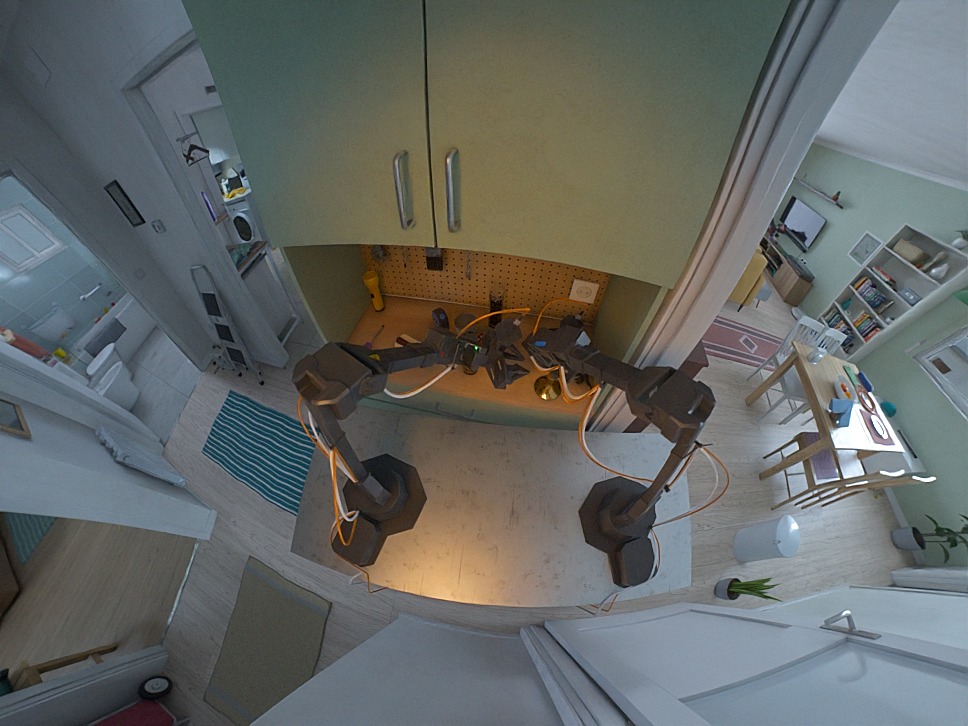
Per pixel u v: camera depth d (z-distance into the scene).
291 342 2.115
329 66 0.230
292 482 1.447
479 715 0.331
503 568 0.550
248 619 0.835
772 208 0.273
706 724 0.172
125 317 1.746
